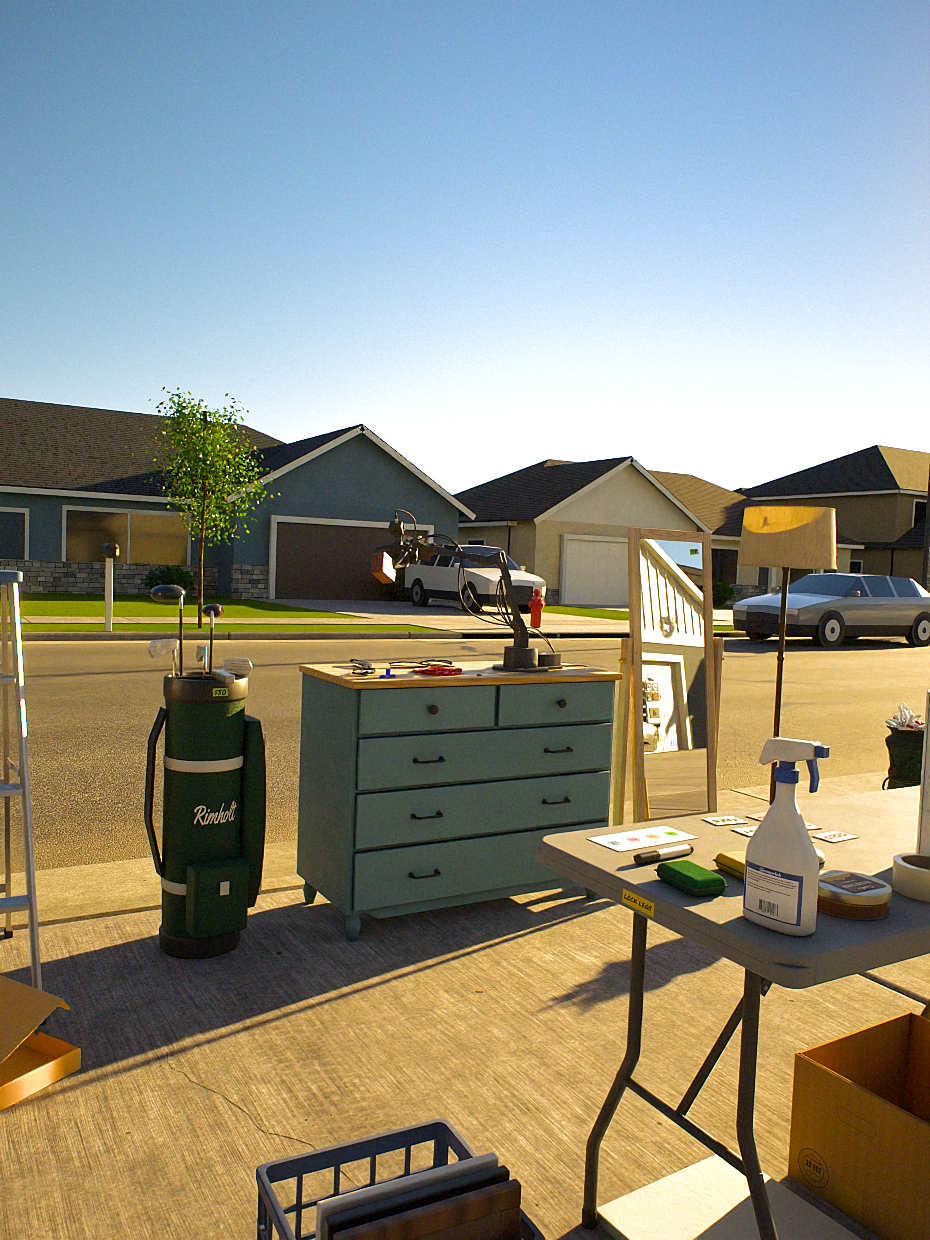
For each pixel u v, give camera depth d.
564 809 3.439
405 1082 2.264
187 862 2.884
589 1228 1.780
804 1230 1.771
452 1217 1.314
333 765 3.143
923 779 1.668
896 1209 1.762
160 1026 2.486
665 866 1.521
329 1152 1.540
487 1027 2.551
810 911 1.308
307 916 3.295
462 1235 1.327
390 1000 2.686
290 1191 1.857
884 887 1.422
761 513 4.104
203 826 2.883
